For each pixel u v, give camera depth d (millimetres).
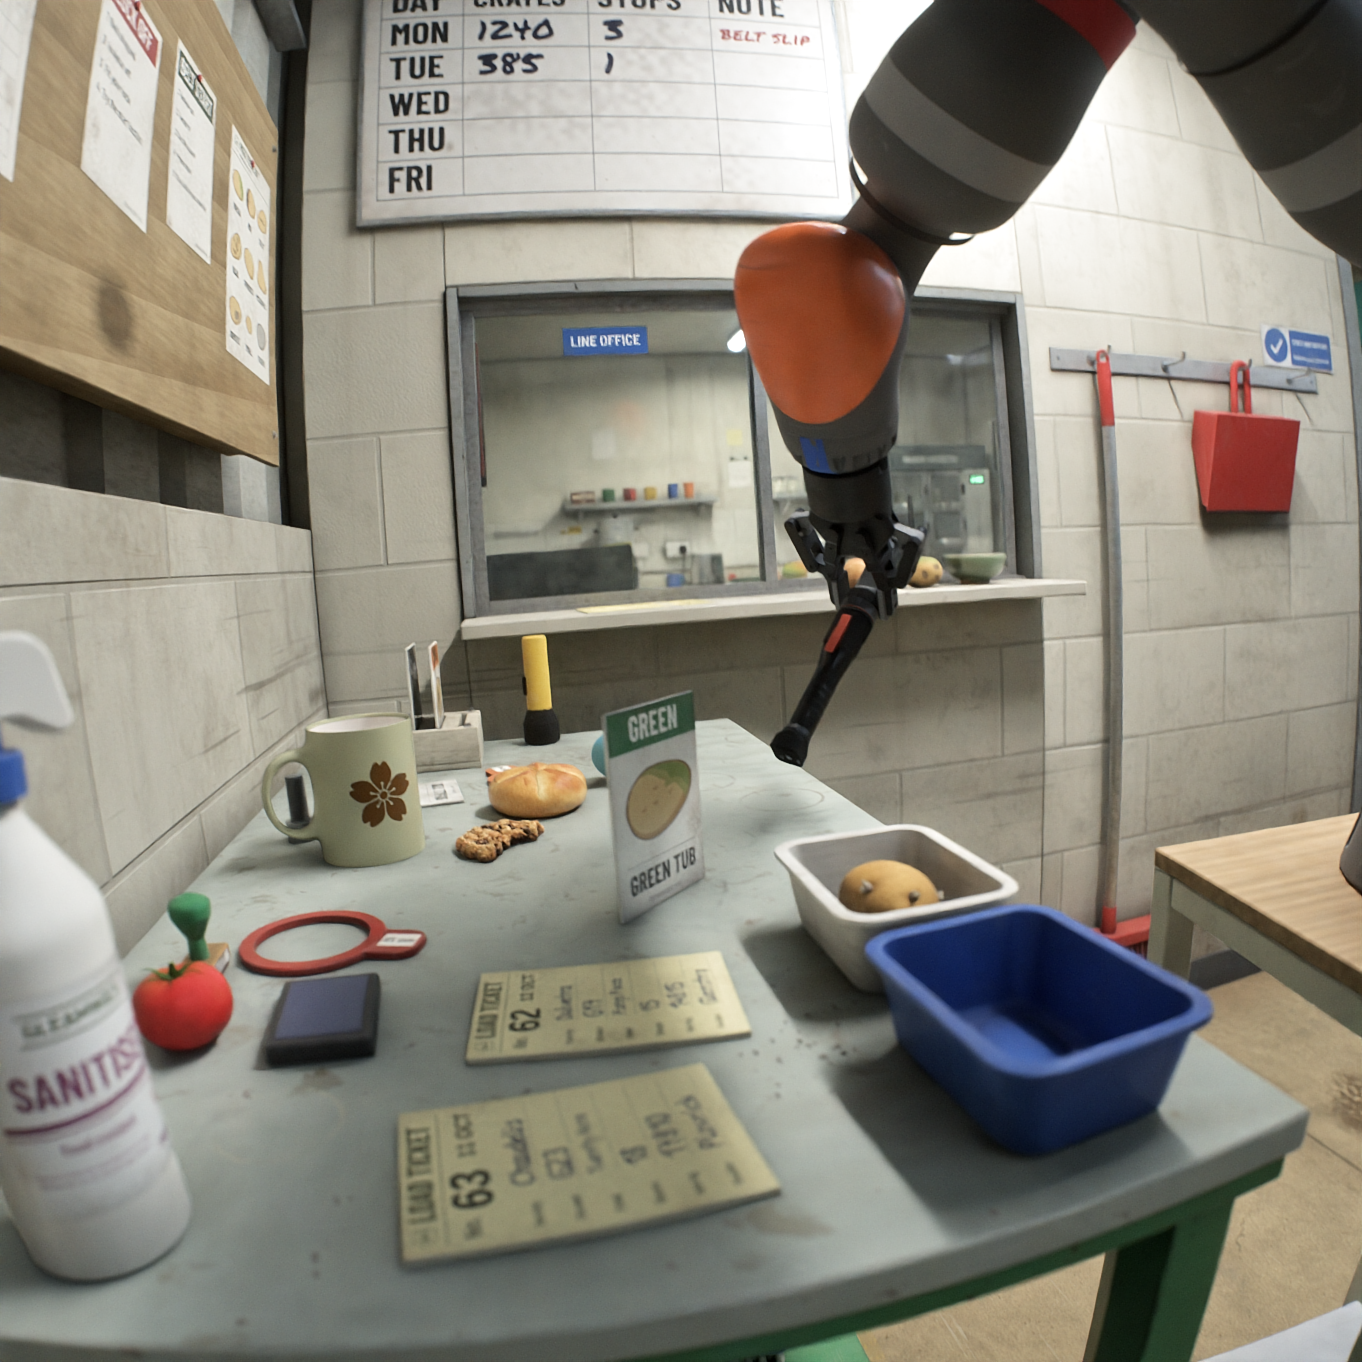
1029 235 1676
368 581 1494
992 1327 1094
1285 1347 712
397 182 1405
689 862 690
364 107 1373
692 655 1627
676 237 1535
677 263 1541
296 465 1536
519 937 608
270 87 1371
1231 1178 319
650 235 1525
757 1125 380
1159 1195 309
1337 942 486
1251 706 1921
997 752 1780
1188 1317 350
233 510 1236
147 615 732
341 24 1353
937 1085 399
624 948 584
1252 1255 1120
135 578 708
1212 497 1781
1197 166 1748
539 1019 482
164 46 666
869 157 541
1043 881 1841
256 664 1085
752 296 642
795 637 1663
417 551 1506
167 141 710
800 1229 308
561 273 1501
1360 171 400
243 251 1004
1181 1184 311
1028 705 1784
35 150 462
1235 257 1792
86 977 267
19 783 268
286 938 608
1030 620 1764
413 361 1467
